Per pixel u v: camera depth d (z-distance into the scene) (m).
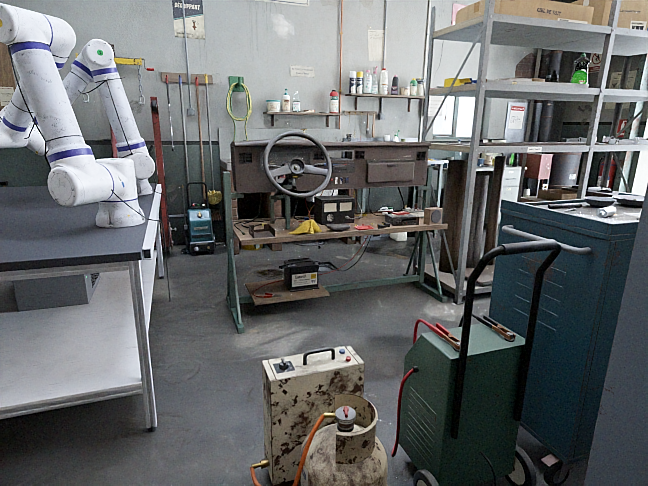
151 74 3.861
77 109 3.734
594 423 1.399
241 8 3.979
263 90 4.232
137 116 3.907
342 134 4.636
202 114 4.093
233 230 2.670
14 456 1.590
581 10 2.853
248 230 2.652
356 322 2.686
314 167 2.421
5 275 1.409
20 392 1.582
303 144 2.559
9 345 1.909
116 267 1.510
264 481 1.486
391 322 2.693
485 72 2.581
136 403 1.888
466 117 5.282
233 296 2.763
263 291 2.852
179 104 4.002
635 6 3.019
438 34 2.942
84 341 1.949
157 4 3.743
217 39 3.975
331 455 1.184
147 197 2.610
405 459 1.592
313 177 2.715
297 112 4.233
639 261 0.694
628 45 3.242
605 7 2.952
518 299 1.538
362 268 3.704
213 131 4.167
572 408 1.366
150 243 1.630
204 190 4.213
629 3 2.994
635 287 0.703
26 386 1.618
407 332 2.566
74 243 1.605
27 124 1.959
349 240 4.432
